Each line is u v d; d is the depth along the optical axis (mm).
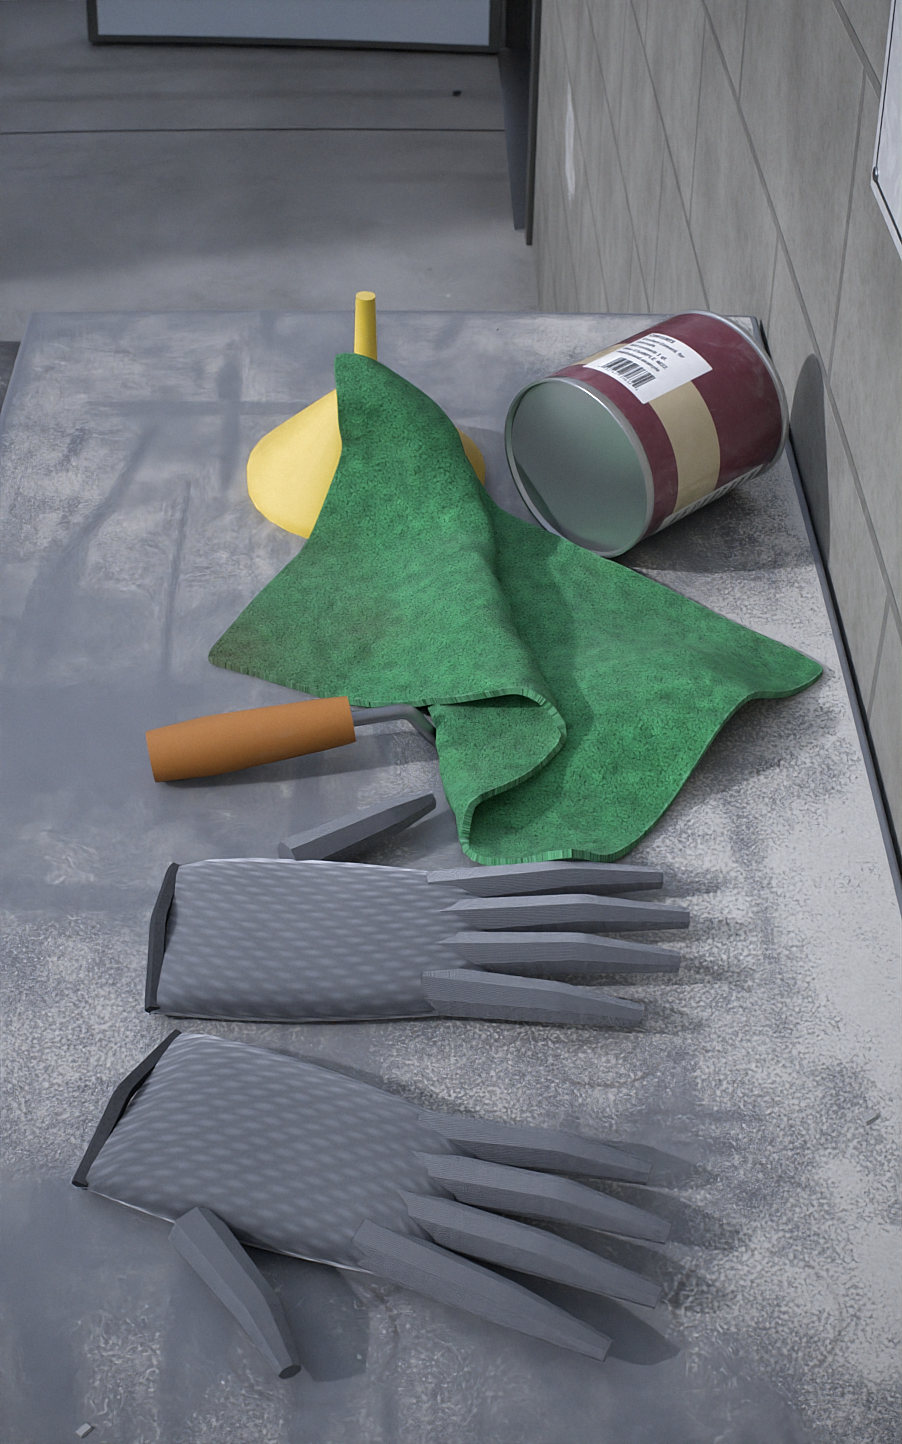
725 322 1276
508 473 1344
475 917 1013
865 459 1172
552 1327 839
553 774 1110
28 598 1238
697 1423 825
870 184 1135
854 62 1178
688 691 1131
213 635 1213
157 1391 834
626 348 1253
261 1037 982
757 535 1296
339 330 1479
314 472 1286
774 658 1191
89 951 1023
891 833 1108
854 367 1198
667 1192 916
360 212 4149
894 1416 826
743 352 1263
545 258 3695
